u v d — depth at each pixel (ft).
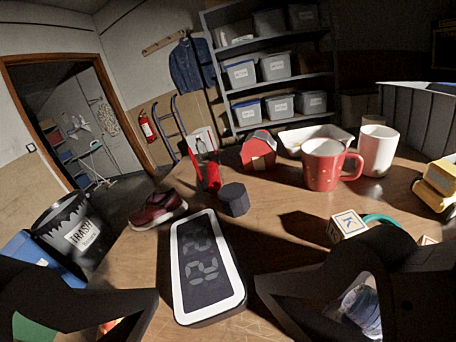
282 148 1.573
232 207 0.865
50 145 7.178
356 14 3.265
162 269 0.710
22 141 2.417
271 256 0.647
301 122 5.915
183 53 4.934
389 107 1.106
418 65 3.451
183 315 0.422
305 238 0.672
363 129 0.868
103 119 6.964
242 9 3.456
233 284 0.495
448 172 0.368
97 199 7.847
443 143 0.585
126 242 0.940
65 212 2.537
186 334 0.424
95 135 7.936
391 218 0.544
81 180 9.566
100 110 6.647
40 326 1.223
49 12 2.278
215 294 0.474
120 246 0.915
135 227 0.992
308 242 0.649
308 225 0.728
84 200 3.272
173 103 5.767
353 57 4.209
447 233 0.350
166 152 7.962
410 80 3.924
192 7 4.048
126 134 6.953
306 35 3.577
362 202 0.720
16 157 2.256
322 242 0.624
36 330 1.109
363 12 3.137
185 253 0.663
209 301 0.455
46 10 2.146
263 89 5.592
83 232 2.920
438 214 0.439
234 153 1.787
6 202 1.905
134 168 9.017
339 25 3.683
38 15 1.969
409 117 0.868
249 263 0.647
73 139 8.390
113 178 9.941
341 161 0.740
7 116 1.944
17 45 1.730
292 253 0.629
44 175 3.042
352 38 3.822
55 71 4.765
